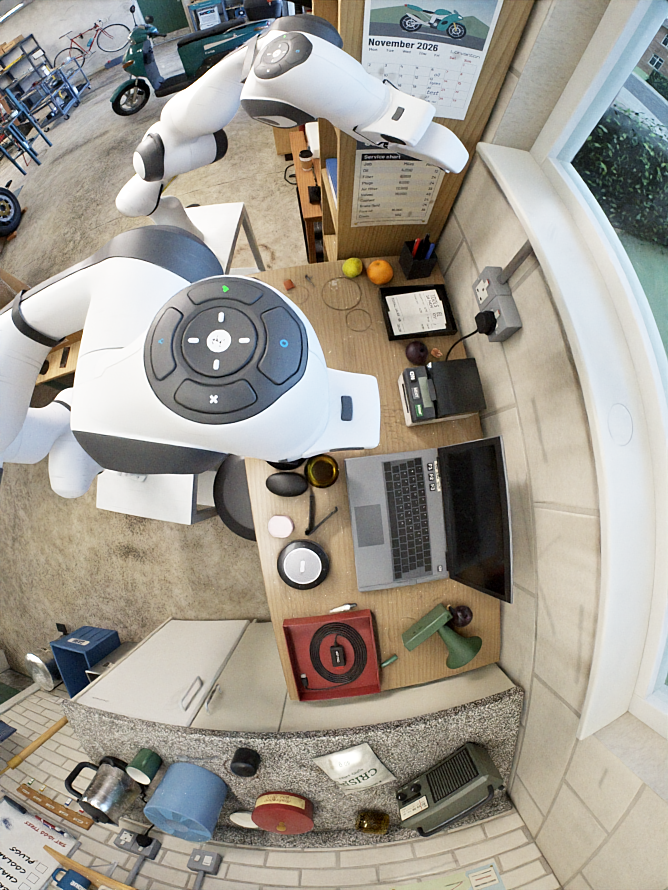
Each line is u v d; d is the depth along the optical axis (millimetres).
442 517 759
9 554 1502
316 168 1239
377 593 761
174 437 156
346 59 174
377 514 763
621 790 160
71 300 191
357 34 221
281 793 534
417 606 755
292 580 735
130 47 1056
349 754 550
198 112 325
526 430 615
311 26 165
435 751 555
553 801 315
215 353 125
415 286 842
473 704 588
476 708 571
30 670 1040
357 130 276
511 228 492
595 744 285
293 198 1705
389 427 803
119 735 563
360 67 189
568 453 482
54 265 1721
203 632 1272
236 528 1017
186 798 422
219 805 461
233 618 1462
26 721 784
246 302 128
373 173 551
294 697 730
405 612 754
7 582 1480
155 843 365
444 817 391
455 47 225
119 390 141
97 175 1827
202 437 138
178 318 122
